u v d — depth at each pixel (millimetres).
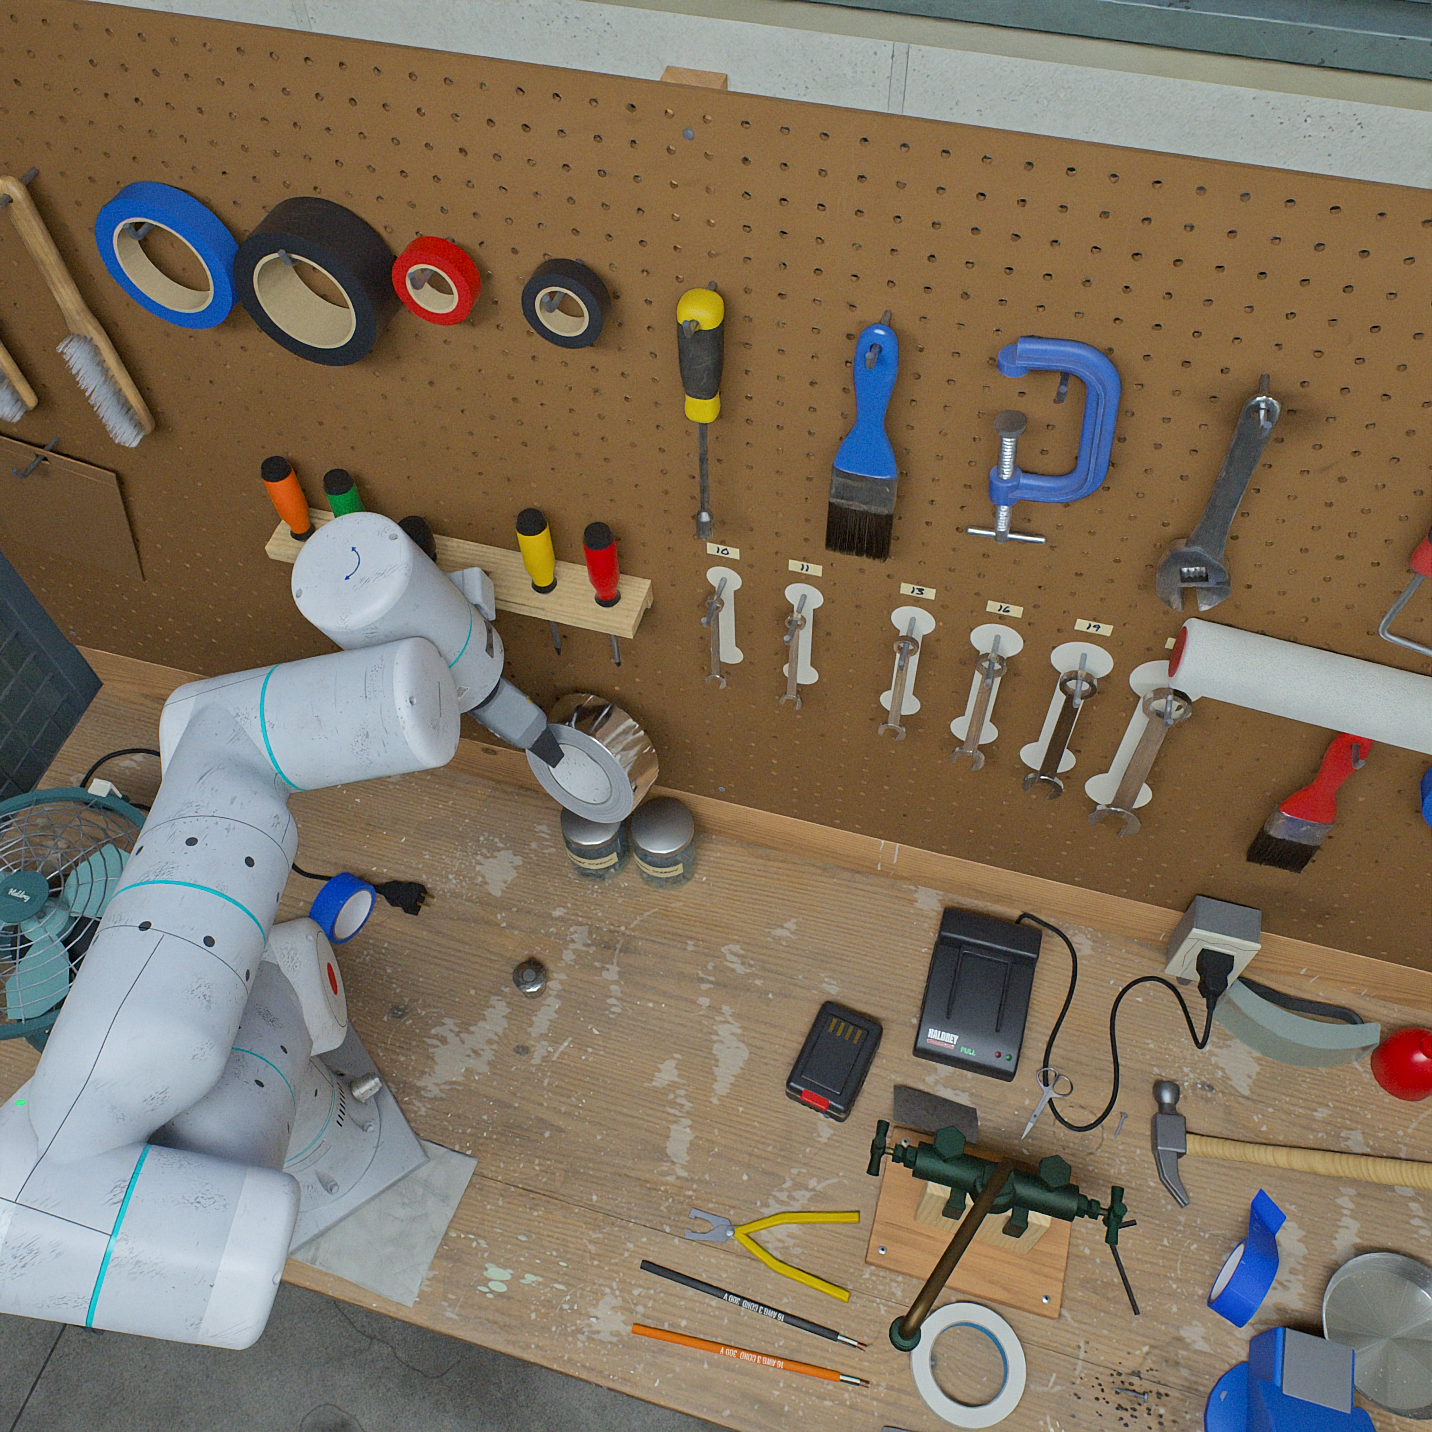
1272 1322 1331
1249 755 1202
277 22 887
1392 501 918
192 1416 2121
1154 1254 1370
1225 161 757
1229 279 814
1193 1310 1340
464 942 1587
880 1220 1379
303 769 973
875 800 1463
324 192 966
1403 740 1012
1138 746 1176
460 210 943
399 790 1706
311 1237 1390
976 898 1594
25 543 1504
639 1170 1433
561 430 1107
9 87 970
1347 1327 1316
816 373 973
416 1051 1514
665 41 818
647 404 1051
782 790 1505
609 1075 1492
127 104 951
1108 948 1557
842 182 836
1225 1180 1409
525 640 1397
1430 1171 1383
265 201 990
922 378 948
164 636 1633
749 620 1252
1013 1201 1238
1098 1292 1352
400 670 948
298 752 964
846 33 783
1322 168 765
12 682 1713
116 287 1120
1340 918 1387
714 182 863
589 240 932
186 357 1170
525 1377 2137
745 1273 1373
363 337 994
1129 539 1021
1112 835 1381
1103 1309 1343
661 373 1019
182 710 984
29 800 1476
